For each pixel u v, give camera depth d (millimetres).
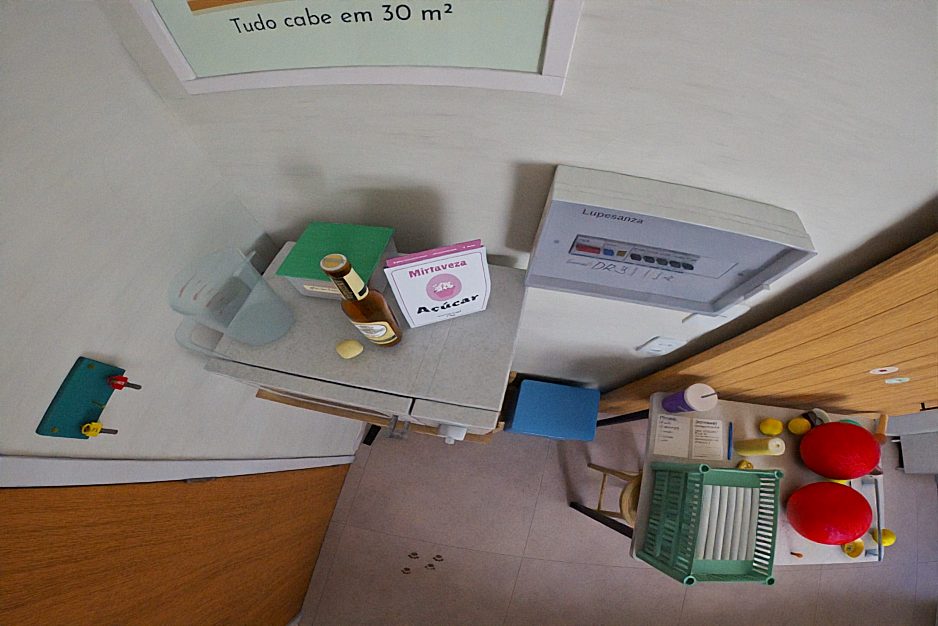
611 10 196
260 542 833
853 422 888
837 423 763
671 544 647
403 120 349
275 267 573
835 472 697
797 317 488
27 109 202
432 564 1311
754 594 1162
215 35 242
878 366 573
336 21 229
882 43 148
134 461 426
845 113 217
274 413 835
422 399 460
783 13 159
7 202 223
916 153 221
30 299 271
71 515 326
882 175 260
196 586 569
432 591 1247
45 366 298
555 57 237
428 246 608
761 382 813
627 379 1208
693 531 623
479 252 409
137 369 430
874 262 383
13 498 256
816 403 916
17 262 249
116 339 389
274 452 863
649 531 752
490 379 472
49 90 211
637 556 733
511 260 605
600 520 1093
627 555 1312
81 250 315
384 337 447
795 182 310
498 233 535
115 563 384
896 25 131
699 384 827
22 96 192
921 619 933
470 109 323
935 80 153
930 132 196
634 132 311
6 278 243
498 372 477
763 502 646
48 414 299
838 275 434
